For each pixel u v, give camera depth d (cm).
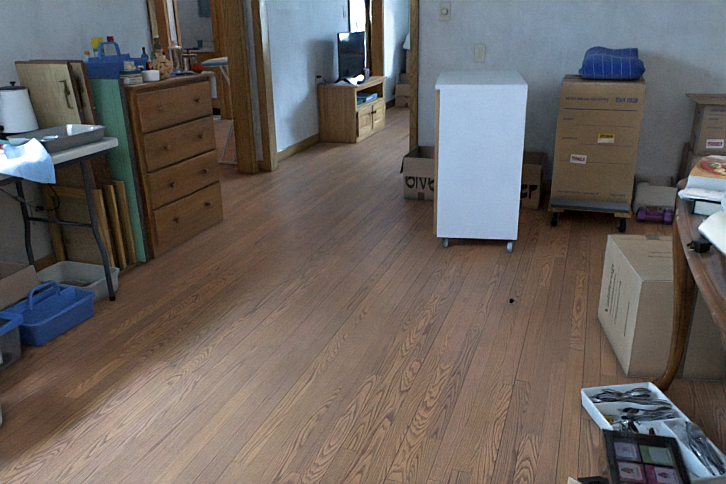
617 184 365.7
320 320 267.5
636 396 204.5
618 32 395.3
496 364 231.9
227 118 767.4
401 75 858.5
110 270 302.0
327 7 615.2
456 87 309.4
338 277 310.0
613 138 357.8
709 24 377.3
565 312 269.9
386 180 482.9
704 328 212.4
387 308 276.9
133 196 315.8
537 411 204.6
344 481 176.0
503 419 201.0
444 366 231.3
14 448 192.2
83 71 285.3
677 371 207.2
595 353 237.8
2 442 195.1
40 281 287.6
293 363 235.3
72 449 191.3
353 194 448.2
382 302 282.7
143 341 253.4
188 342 251.9
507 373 226.1
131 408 210.5
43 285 260.3
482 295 287.4
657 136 408.0
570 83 355.9
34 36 300.1
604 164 364.4
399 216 398.8
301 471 180.2
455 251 339.8
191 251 347.7
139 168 320.7
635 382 219.1
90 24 332.2
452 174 325.3
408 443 190.8
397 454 186.2
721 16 373.9
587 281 299.7
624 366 225.1
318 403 211.1
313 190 460.2
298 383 222.7
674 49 388.0
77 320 267.4
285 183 480.4
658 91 398.9
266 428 199.0
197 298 290.4
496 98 308.3
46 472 181.9
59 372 232.6
